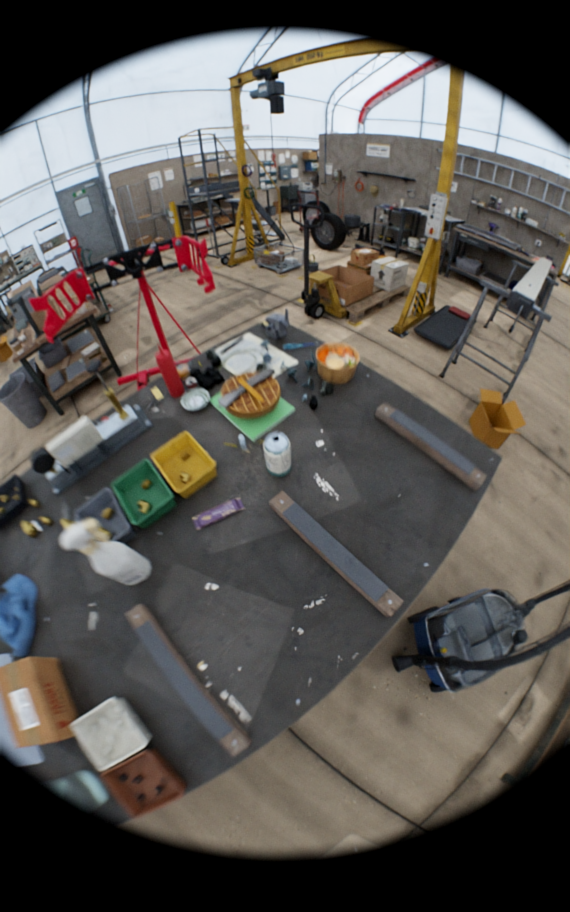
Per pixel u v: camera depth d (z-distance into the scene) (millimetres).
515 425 1654
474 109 3624
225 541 659
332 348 995
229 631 534
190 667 485
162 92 3029
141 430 870
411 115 5029
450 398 2161
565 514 1456
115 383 2487
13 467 1953
